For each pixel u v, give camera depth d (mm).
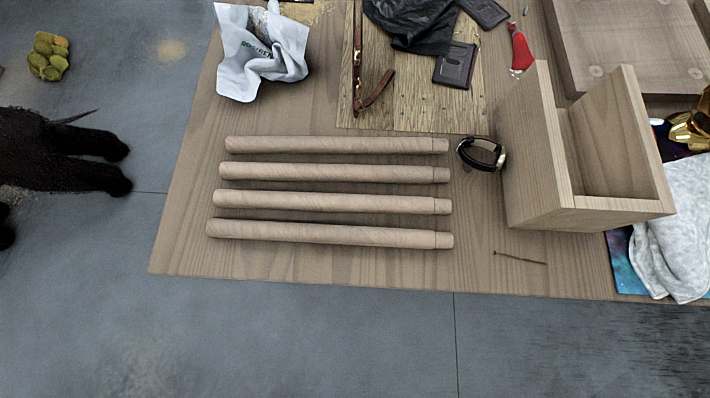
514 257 462
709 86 491
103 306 1226
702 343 1205
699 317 1237
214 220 451
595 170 463
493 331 1211
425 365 1169
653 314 1239
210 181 502
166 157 1446
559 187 365
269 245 468
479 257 465
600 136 457
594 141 468
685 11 604
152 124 1505
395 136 533
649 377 1164
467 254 467
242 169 475
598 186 456
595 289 452
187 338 1191
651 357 1187
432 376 1157
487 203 494
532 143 424
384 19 614
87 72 1603
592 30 585
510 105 493
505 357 1181
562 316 1233
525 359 1180
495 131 539
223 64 540
